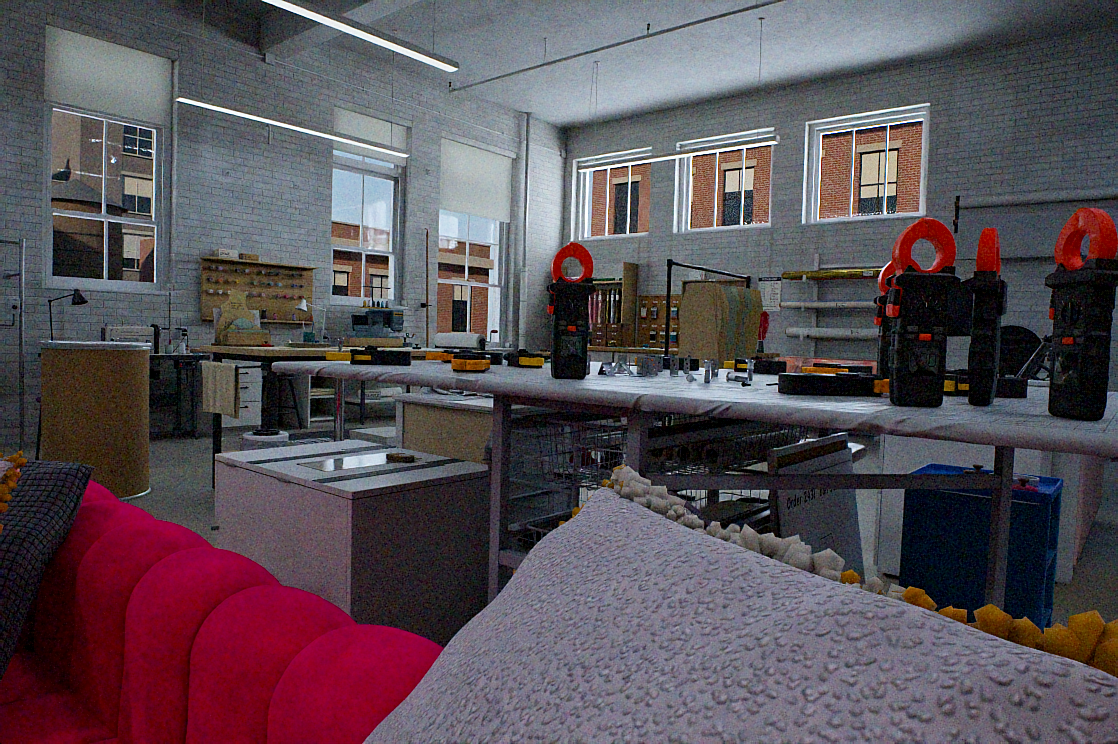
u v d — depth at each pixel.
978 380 1.003
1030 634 0.330
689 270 9.850
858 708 0.299
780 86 8.953
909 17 6.899
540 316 10.945
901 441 3.162
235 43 7.205
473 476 2.014
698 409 0.985
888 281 0.980
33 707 1.172
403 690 0.762
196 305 7.067
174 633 1.014
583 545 0.582
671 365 1.597
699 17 7.106
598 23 7.328
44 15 5.943
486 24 7.432
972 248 7.523
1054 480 1.806
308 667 0.825
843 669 0.319
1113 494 5.223
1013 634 0.335
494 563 1.361
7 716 1.140
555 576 0.561
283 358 4.091
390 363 1.696
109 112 6.417
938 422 0.798
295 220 7.823
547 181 10.904
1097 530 4.143
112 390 4.090
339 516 1.748
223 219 7.223
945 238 0.954
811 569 0.458
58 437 4.011
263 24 7.336
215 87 7.081
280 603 0.965
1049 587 1.794
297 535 1.871
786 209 8.968
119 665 1.148
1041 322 7.267
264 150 7.509
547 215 10.945
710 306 5.053
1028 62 7.285
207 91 7.024
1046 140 7.204
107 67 6.380
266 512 1.971
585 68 8.587
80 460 4.023
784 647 0.345
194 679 0.961
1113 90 6.835
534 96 9.661
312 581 1.830
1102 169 6.910
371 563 1.766
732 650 0.363
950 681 0.293
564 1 6.862
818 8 6.804
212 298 7.137
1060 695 0.274
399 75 8.751
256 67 7.387
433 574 1.920
